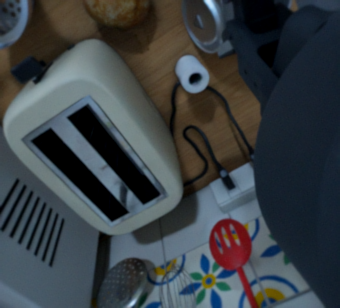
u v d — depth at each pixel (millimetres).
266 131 60
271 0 121
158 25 475
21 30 371
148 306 499
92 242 585
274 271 429
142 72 511
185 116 564
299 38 77
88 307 477
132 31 475
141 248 617
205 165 622
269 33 114
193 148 604
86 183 422
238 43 115
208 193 635
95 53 383
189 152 607
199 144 600
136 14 420
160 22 473
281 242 59
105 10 405
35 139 362
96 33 471
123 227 439
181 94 540
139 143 369
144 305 504
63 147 416
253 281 434
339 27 52
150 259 580
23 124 339
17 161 507
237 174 584
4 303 377
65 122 342
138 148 372
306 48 59
